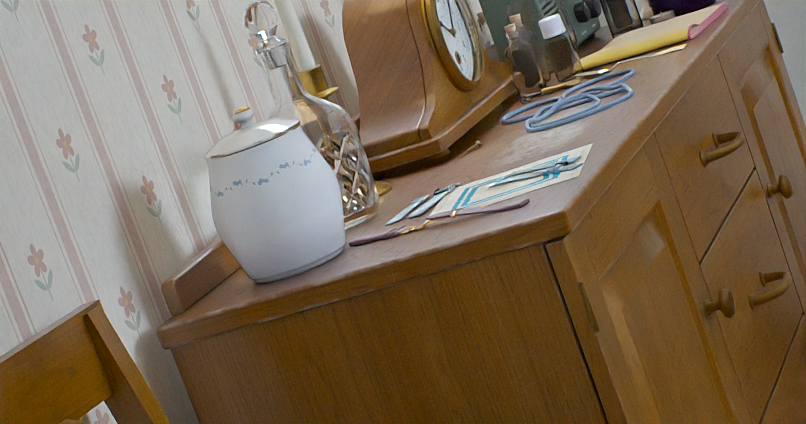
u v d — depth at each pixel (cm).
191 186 234.6
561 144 234.8
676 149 248.3
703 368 233.2
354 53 264.6
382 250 210.4
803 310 289.8
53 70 213.6
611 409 202.2
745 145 283.9
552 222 197.7
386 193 245.8
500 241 199.7
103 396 196.1
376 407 209.4
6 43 206.5
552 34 283.4
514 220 200.7
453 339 204.9
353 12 265.9
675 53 274.0
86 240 210.5
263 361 211.7
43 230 203.5
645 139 231.1
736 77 290.9
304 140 215.6
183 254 228.5
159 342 218.3
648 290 221.4
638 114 236.0
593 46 313.5
